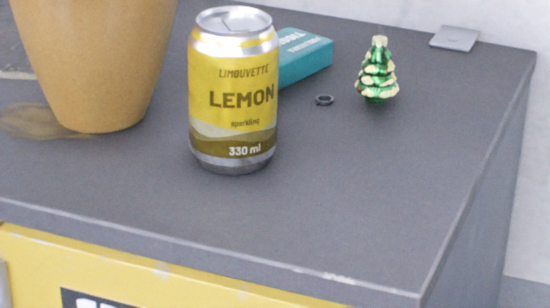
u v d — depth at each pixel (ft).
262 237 2.385
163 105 2.940
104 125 2.744
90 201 2.472
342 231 2.427
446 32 3.513
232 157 2.567
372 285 2.254
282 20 3.556
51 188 2.512
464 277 2.868
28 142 2.707
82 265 2.487
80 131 2.760
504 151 3.170
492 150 2.848
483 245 3.133
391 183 2.634
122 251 2.422
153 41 2.648
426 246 2.394
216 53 2.440
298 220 2.457
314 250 2.352
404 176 2.669
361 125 2.903
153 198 2.502
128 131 2.792
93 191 2.513
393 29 3.542
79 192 2.504
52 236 2.515
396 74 3.218
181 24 3.477
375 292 2.256
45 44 2.562
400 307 2.255
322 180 2.626
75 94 2.655
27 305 2.610
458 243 2.630
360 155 2.752
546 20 3.468
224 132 2.533
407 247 2.386
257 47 2.459
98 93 2.655
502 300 4.020
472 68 3.295
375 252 2.360
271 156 2.718
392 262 2.329
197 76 2.494
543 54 3.526
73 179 2.556
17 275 2.572
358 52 3.350
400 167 2.708
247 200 2.521
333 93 3.072
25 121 2.804
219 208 2.481
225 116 2.512
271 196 2.544
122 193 2.513
